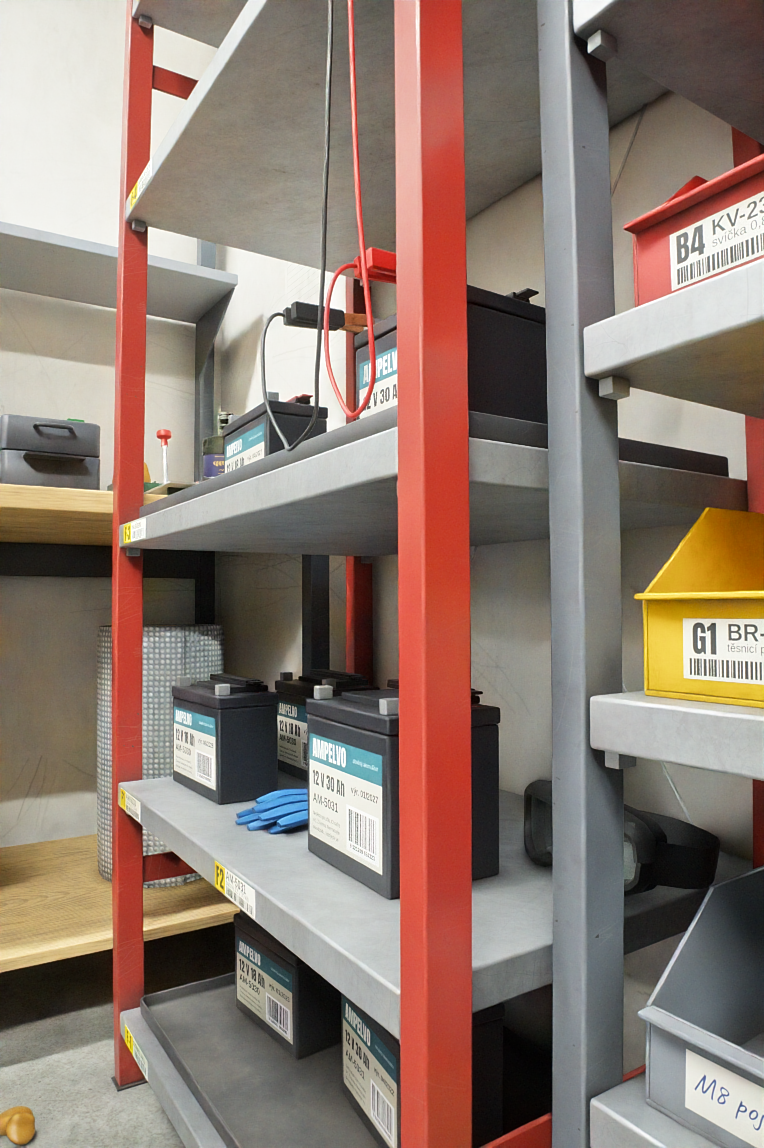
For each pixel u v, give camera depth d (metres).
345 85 0.852
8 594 1.762
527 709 1.062
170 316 1.953
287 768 1.180
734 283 0.408
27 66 1.814
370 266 0.630
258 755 1.027
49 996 1.382
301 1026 0.988
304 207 1.124
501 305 0.703
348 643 1.371
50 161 1.840
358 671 1.357
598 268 0.516
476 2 0.728
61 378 1.842
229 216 1.147
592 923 0.491
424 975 0.480
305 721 1.129
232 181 1.050
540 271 1.053
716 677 0.444
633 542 0.915
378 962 0.550
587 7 0.497
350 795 0.727
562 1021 0.500
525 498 0.634
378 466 0.539
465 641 0.505
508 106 0.890
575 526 0.501
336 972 0.576
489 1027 0.815
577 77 0.513
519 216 1.090
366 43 0.785
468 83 0.849
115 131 1.928
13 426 1.315
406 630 0.503
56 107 1.850
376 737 0.688
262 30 0.764
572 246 0.506
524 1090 0.917
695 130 0.846
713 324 0.419
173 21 1.182
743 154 0.741
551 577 0.518
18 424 1.320
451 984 0.490
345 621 1.484
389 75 0.835
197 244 2.014
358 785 0.714
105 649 1.505
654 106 0.893
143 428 1.166
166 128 2.002
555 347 0.518
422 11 0.506
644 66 0.539
